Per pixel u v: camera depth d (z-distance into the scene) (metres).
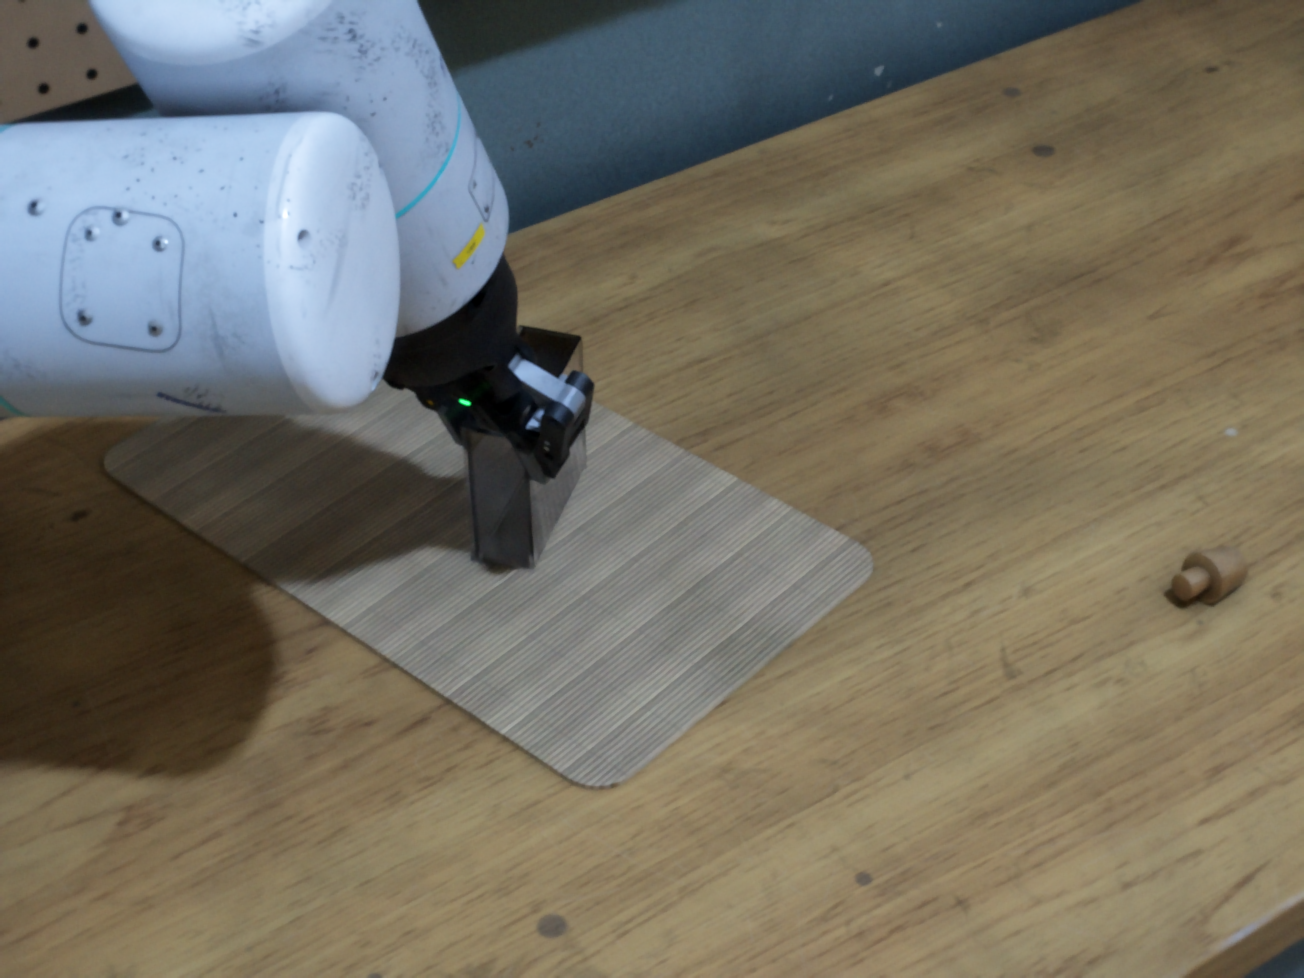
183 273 0.664
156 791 0.944
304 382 0.677
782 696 0.983
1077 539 1.064
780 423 1.140
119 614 1.033
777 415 1.146
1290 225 1.281
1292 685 0.983
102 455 1.129
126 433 1.143
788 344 1.196
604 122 1.313
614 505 1.086
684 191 1.322
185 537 1.076
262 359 0.671
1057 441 1.124
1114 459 1.112
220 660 1.007
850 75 1.413
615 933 0.879
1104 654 1.000
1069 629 1.014
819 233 1.283
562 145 1.304
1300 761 0.946
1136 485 1.095
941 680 0.989
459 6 1.206
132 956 0.874
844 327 1.207
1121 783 0.938
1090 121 1.379
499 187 0.846
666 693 0.982
